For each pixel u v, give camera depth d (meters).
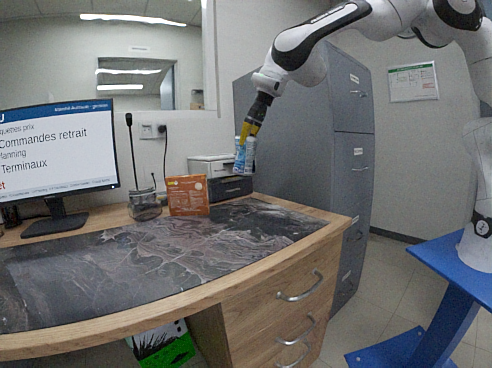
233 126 1.115
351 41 1.589
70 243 0.393
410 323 0.682
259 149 0.958
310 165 0.717
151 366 0.537
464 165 0.990
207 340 0.485
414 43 1.115
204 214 0.615
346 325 0.801
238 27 1.051
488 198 0.269
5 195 0.384
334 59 0.615
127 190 0.823
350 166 0.731
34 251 0.326
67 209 0.666
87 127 0.544
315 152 0.689
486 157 0.280
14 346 0.100
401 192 1.472
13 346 0.100
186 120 0.954
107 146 0.593
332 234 0.449
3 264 0.242
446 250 0.389
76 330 0.164
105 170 0.597
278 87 0.487
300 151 0.747
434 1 0.213
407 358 0.499
